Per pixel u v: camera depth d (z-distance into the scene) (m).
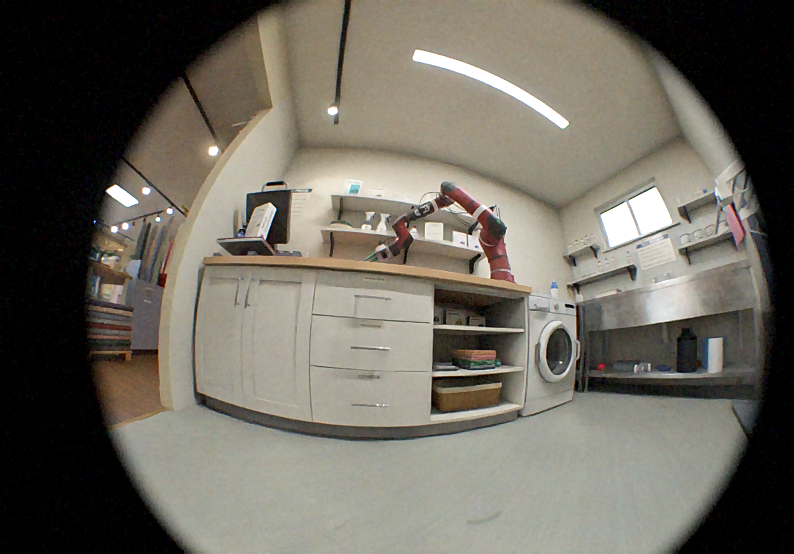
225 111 0.521
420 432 0.980
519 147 1.583
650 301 0.929
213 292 0.657
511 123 1.282
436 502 0.430
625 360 1.371
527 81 0.748
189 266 0.519
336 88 0.839
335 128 1.338
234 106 0.536
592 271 2.032
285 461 0.484
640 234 1.326
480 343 1.721
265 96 0.520
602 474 0.366
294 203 1.412
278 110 0.738
